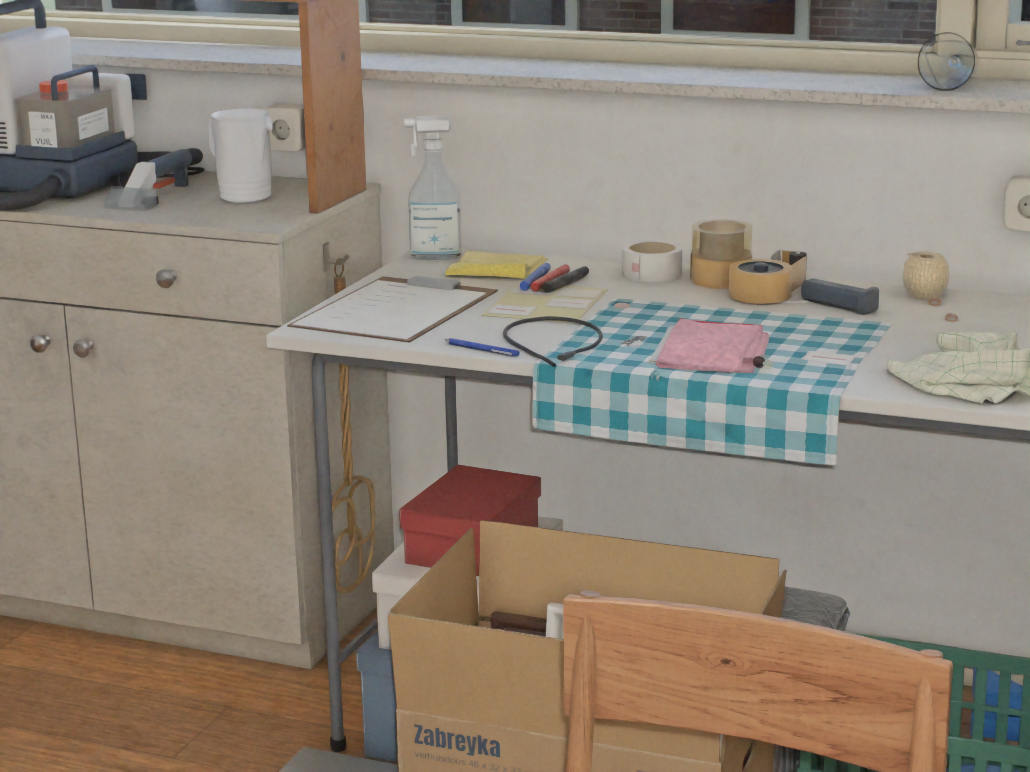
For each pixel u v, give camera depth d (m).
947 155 3.182
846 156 3.246
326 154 3.376
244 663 3.586
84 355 3.436
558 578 2.939
